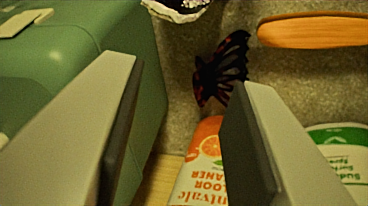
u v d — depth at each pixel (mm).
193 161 366
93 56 242
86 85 51
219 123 407
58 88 224
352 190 294
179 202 323
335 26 268
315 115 383
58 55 216
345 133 355
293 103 381
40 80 222
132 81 57
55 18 269
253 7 323
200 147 381
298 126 56
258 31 294
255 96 63
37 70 219
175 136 474
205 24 351
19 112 256
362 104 353
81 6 286
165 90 415
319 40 281
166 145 492
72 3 300
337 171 317
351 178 304
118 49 286
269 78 370
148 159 501
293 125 56
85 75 53
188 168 360
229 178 58
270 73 365
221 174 343
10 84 236
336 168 321
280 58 350
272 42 297
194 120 443
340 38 273
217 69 383
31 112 250
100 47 250
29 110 249
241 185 51
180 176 356
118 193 300
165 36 374
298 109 384
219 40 358
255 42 347
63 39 223
